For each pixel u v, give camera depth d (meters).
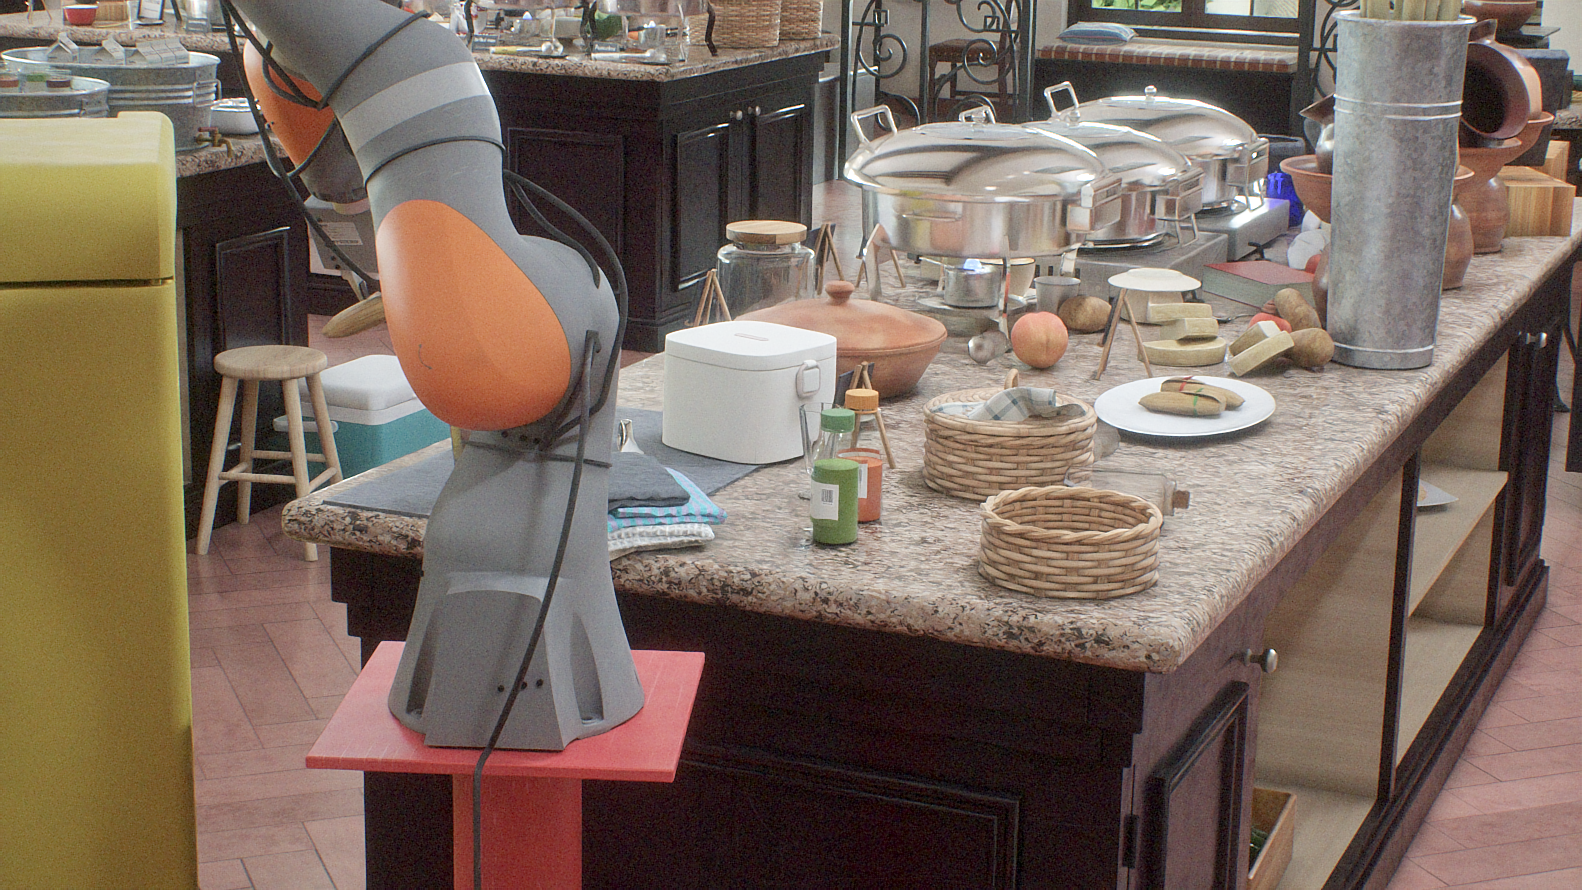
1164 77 13.621
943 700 2.818
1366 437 3.505
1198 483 3.240
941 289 4.357
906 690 2.833
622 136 8.215
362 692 2.489
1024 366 3.889
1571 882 4.360
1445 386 4.257
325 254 2.901
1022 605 2.734
